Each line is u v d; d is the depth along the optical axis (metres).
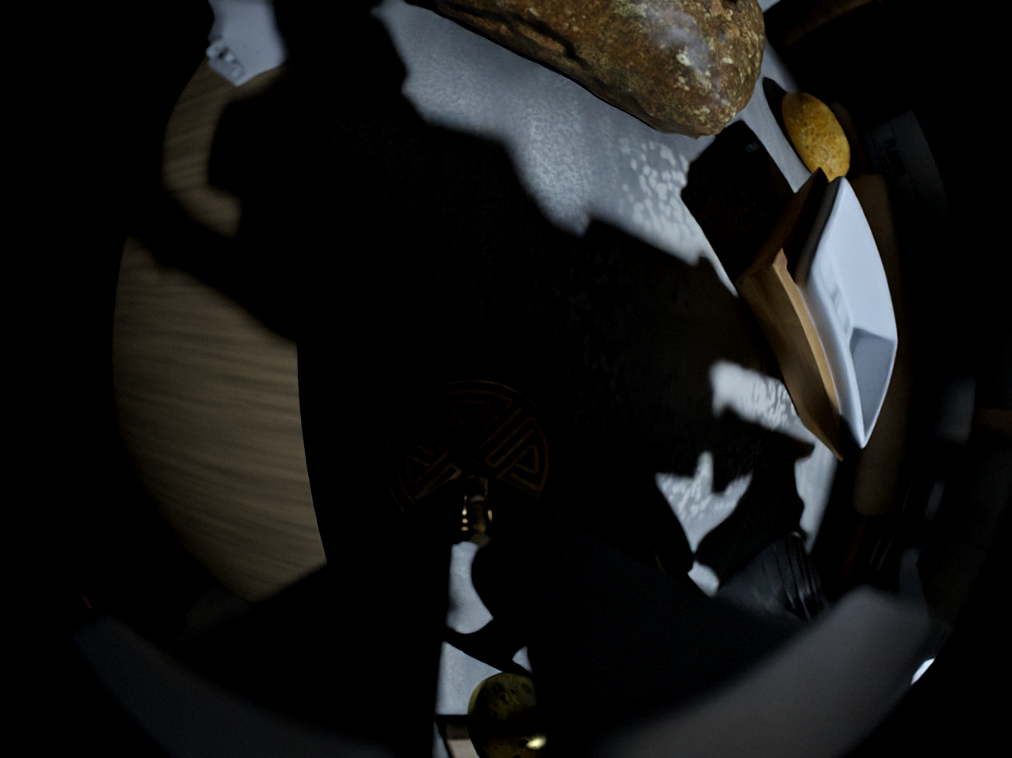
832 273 0.109
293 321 0.255
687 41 0.060
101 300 0.452
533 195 0.109
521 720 0.082
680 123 0.092
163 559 0.225
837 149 0.102
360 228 0.101
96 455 0.396
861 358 0.109
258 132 0.232
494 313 0.109
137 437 0.220
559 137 0.109
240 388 0.248
